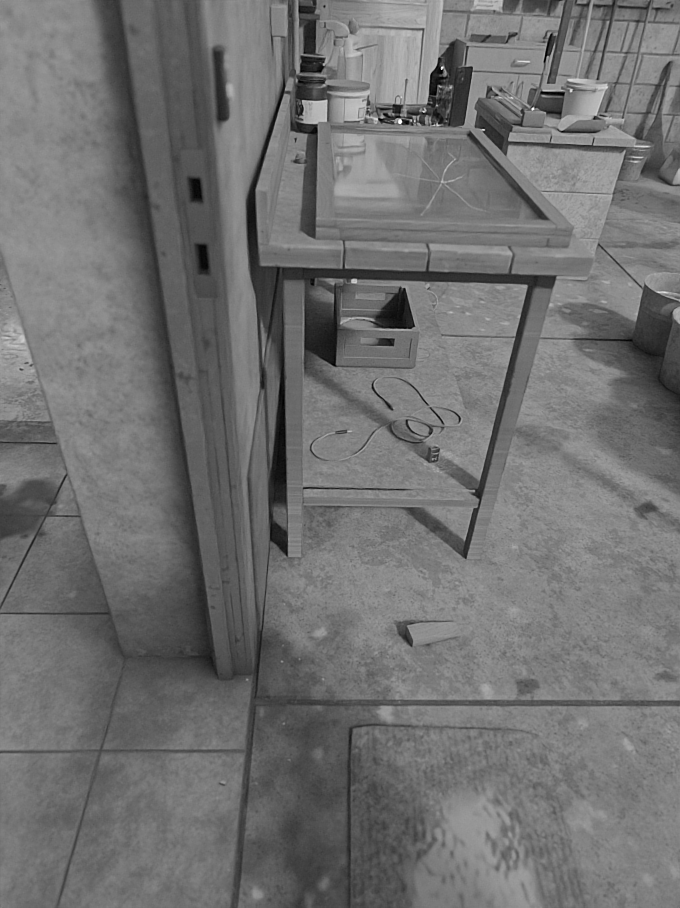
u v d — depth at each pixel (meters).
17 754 1.211
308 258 1.084
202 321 0.832
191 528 1.140
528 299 1.210
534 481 1.934
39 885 1.043
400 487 1.548
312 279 2.478
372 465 1.610
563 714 1.327
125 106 0.710
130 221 0.791
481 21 4.595
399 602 1.542
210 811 1.145
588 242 3.110
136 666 1.372
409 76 4.576
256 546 1.277
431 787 1.188
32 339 0.892
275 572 1.602
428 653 1.431
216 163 0.740
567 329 2.779
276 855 1.094
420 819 1.142
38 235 0.799
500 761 1.232
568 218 3.036
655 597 1.590
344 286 2.179
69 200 0.773
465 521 1.780
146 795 1.162
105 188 0.765
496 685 1.374
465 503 1.539
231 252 0.885
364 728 1.275
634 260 3.506
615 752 1.266
